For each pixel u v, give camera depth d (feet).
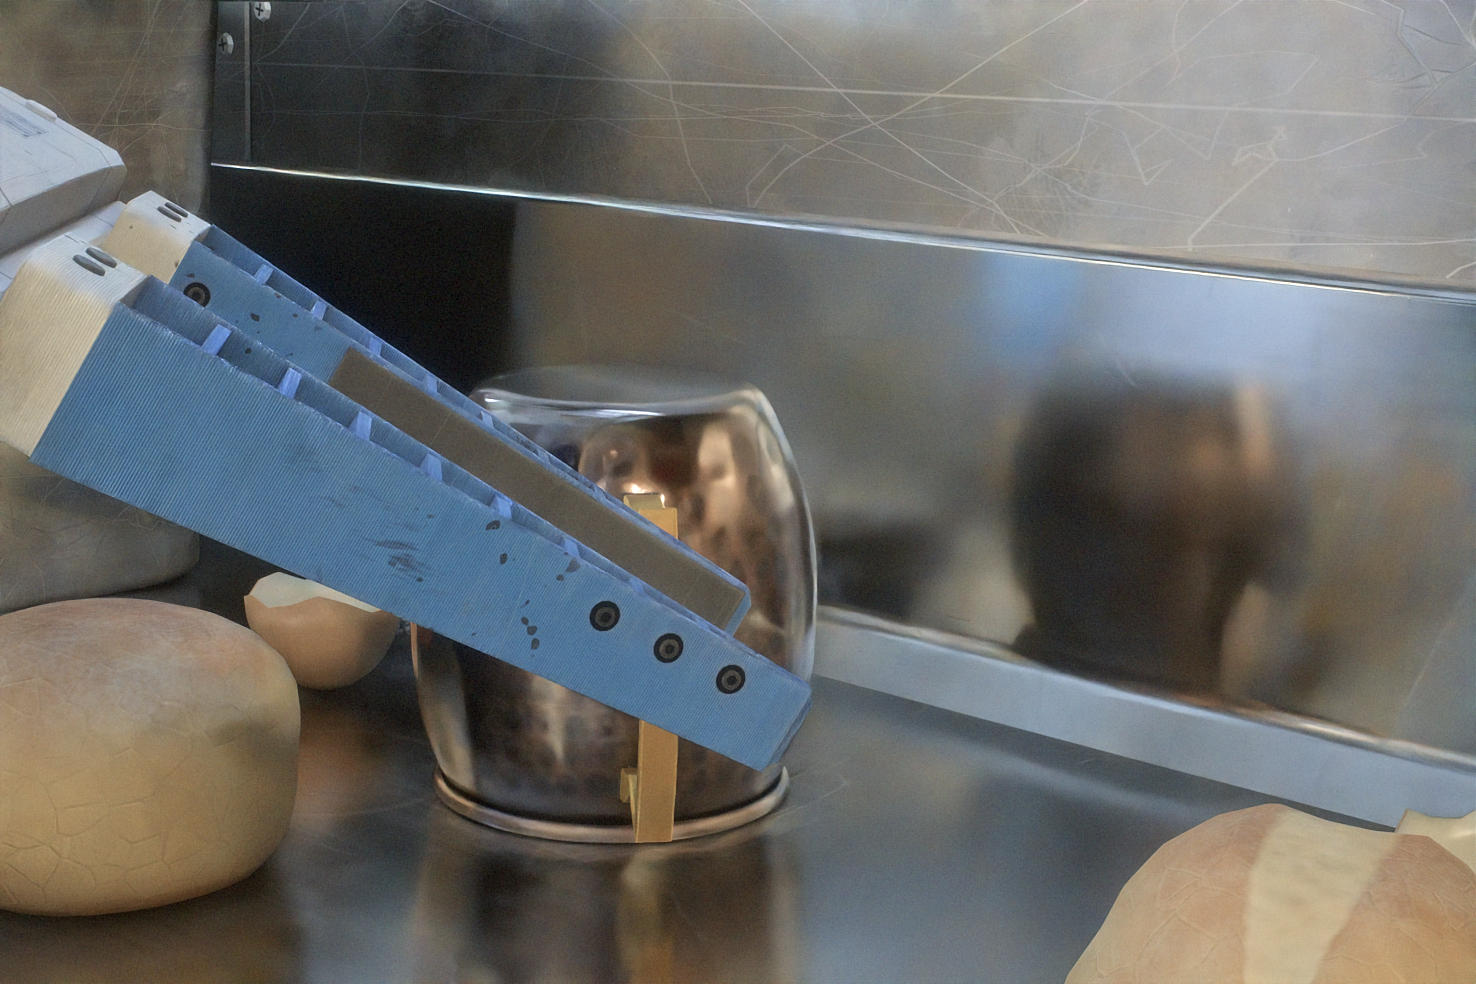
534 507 1.279
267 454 0.965
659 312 2.300
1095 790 1.857
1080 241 2.019
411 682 2.105
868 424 2.140
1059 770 1.905
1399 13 1.805
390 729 1.968
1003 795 1.840
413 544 1.005
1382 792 1.806
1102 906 1.612
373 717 1.999
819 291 2.159
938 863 1.688
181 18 2.295
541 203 2.394
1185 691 1.946
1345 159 1.852
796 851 1.705
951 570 2.097
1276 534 1.870
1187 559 1.929
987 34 2.068
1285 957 1.207
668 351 2.299
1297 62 1.869
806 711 1.108
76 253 0.974
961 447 2.072
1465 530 1.759
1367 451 1.806
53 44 2.195
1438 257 1.810
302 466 0.973
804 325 2.177
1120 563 1.974
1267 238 1.909
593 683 1.060
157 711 1.496
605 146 2.405
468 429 1.267
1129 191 1.991
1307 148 1.874
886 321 2.110
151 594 2.392
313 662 2.015
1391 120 1.821
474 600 1.024
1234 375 1.877
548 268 2.399
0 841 1.483
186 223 1.282
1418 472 1.779
